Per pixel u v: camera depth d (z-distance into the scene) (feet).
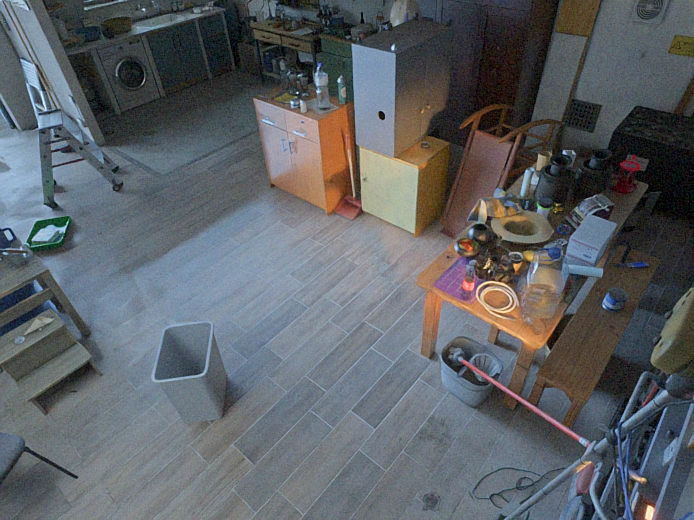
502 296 7.904
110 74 19.394
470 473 8.159
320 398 9.393
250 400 9.422
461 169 12.518
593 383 7.852
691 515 2.845
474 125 11.941
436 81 11.930
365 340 10.453
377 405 9.222
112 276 12.410
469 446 8.523
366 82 11.097
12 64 18.236
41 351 9.307
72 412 9.387
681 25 12.434
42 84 17.630
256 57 22.472
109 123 19.666
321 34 18.537
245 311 11.264
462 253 8.513
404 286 11.687
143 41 19.854
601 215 8.926
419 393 9.387
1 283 9.269
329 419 9.038
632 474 4.853
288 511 7.810
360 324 10.811
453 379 8.711
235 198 15.000
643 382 5.238
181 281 12.155
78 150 14.402
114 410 9.381
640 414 3.979
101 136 18.008
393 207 12.948
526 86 14.795
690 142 12.270
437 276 8.333
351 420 9.004
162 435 8.931
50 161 14.217
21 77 18.630
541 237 8.564
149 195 15.333
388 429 8.834
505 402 9.025
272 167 14.645
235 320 11.059
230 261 12.676
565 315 9.845
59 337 9.480
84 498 8.110
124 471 8.437
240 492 8.074
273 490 8.076
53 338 9.388
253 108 20.251
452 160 16.246
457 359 8.976
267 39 20.415
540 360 9.866
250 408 9.287
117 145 18.118
